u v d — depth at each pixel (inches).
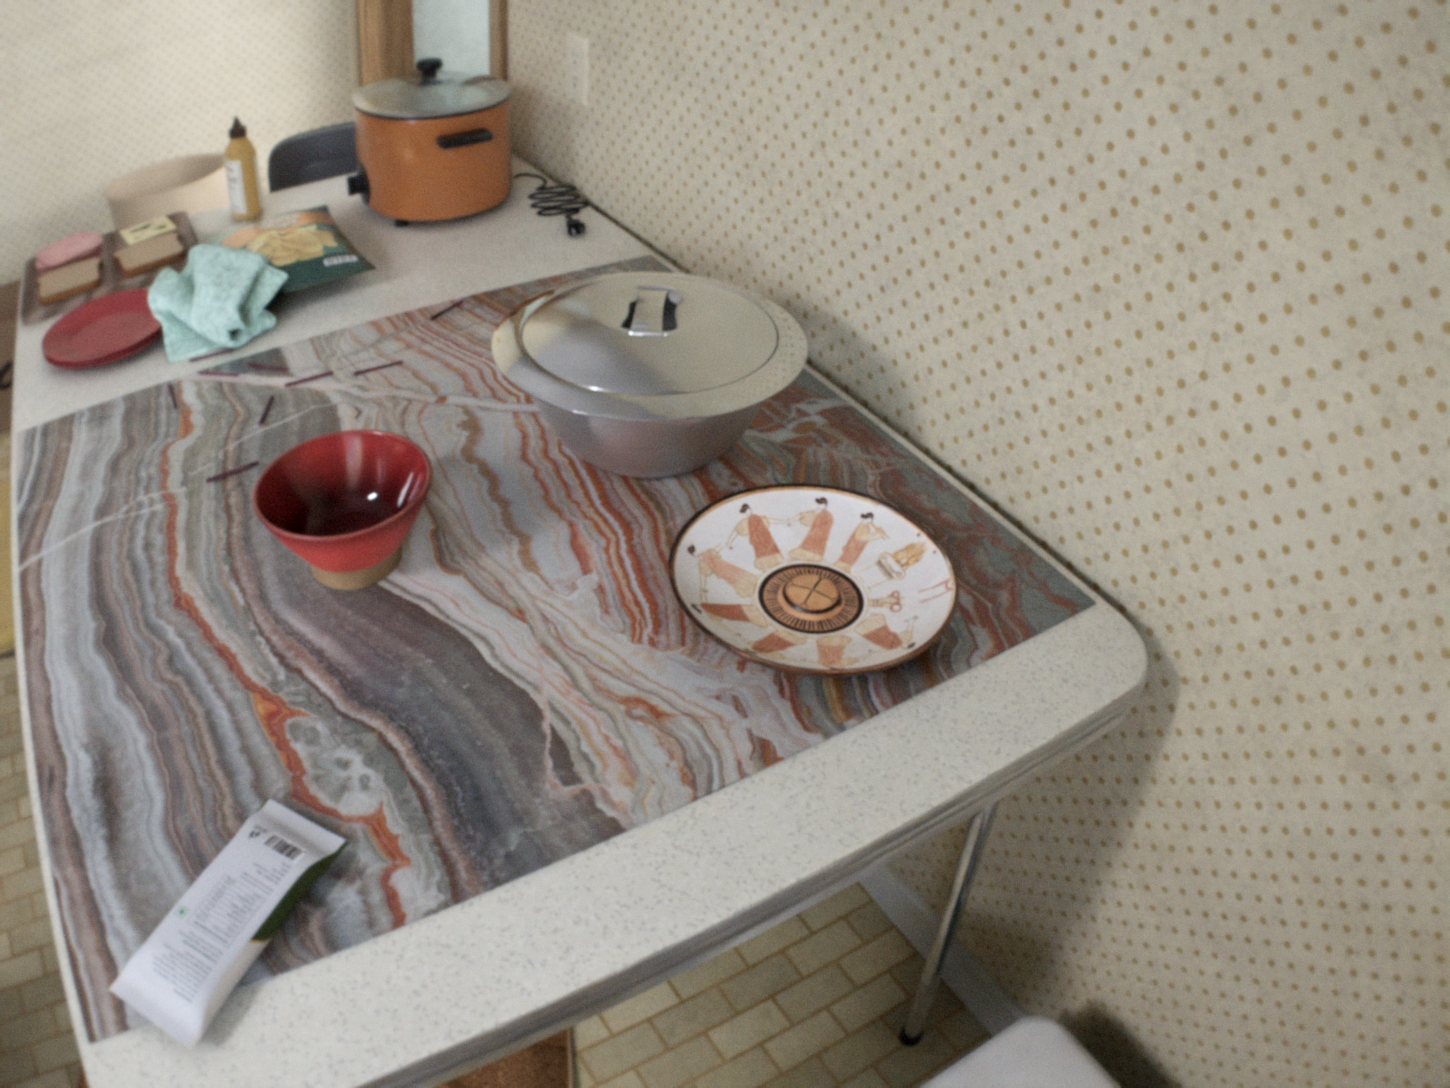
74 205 95.50
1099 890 43.06
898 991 55.43
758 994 54.94
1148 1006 42.04
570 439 38.07
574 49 59.20
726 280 53.75
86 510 36.58
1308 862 32.44
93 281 50.46
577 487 39.38
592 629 33.65
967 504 40.15
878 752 30.58
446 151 55.51
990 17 32.98
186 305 47.04
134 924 23.57
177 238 54.82
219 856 24.64
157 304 46.90
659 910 26.04
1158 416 33.28
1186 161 28.70
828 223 45.05
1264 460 30.04
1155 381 32.90
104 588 33.28
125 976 21.81
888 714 31.76
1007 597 36.11
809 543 37.03
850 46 39.62
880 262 43.00
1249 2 24.44
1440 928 27.68
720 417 37.04
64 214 95.31
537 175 63.21
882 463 41.88
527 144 70.03
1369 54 21.95
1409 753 27.78
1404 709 27.64
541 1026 24.13
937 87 36.52
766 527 37.15
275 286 48.08
